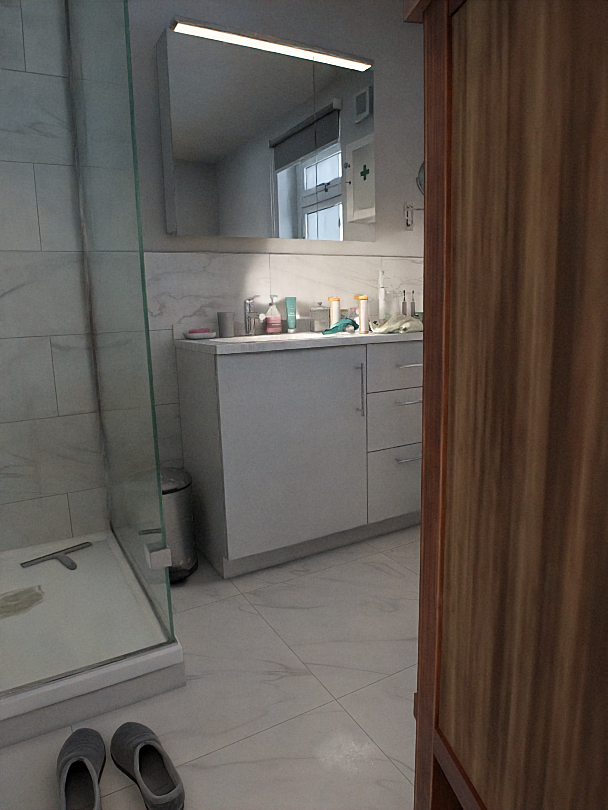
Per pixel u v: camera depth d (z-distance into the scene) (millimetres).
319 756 1156
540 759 296
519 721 316
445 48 347
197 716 1284
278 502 1941
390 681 1388
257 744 1194
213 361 1776
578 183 241
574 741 266
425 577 440
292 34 2213
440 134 364
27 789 1080
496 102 301
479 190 327
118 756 1128
